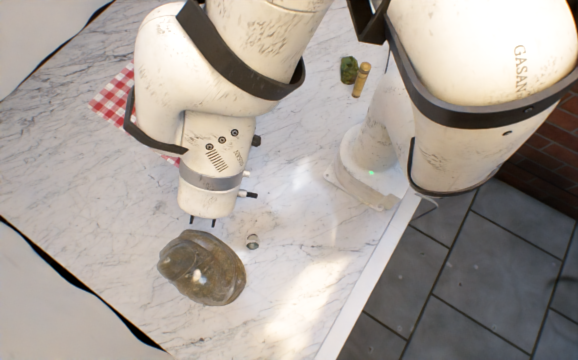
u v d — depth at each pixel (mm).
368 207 588
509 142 186
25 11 630
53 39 703
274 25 189
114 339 461
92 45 722
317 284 542
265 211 586
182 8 205
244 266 552
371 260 558
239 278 510
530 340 1296
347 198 594
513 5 136
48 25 679
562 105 1056
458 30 146
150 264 554
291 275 547
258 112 275
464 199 1504
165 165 619
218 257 495
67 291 496
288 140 637
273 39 198
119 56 711
